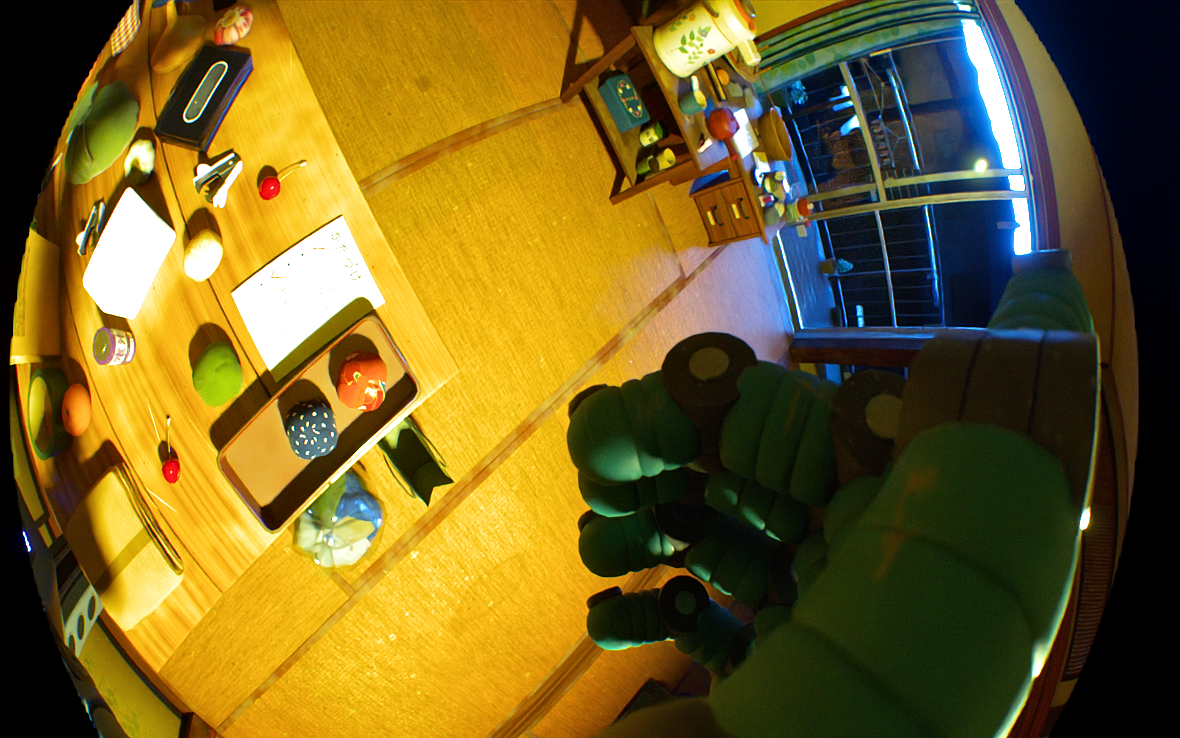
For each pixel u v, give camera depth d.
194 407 0.269
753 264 2.071
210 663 0.657
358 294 0.368
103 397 0.188
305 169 0.318
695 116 1.039
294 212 0.318
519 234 1.224
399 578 1.053
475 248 1.142
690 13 0.785
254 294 0.300
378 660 1.005
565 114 1.287
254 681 0.745
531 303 1.268
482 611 1.222
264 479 0.316
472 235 1.132
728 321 1.929
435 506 1.116
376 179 0.940
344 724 0.916
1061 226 0.558
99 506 0.161
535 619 1.350
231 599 0.735
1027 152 0.595
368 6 0.807
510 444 1.256
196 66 0.183
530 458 1.302
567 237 1.331
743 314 2.017
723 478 0.061
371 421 0.385
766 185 1.453
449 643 1.152
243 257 0.291
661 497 0.067
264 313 0.309
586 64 1.321
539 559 1.346
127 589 0.176
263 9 0.230
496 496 1.236
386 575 1.029
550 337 1.318
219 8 0.182
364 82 0.866
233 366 0.276
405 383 0.406
